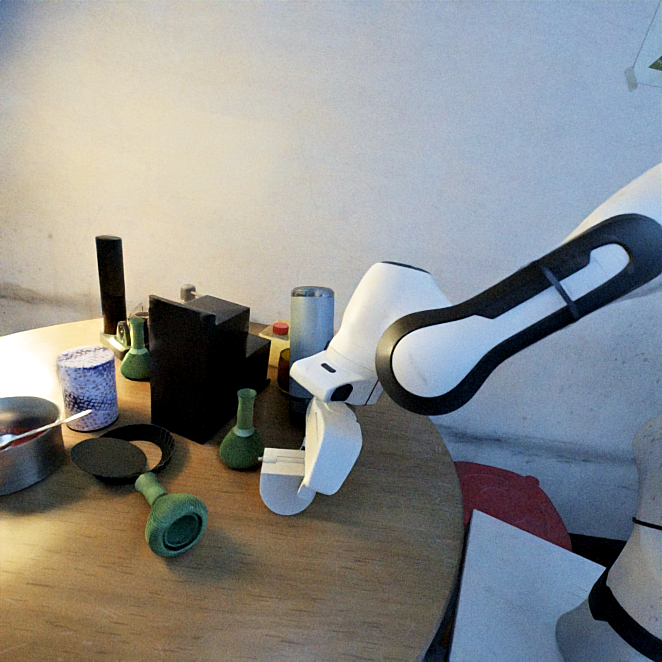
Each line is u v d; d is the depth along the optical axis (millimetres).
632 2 813
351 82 893
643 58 849
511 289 318
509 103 896
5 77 921
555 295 309
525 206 984
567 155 933
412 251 1042
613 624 498
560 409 1219
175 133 953
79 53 895
